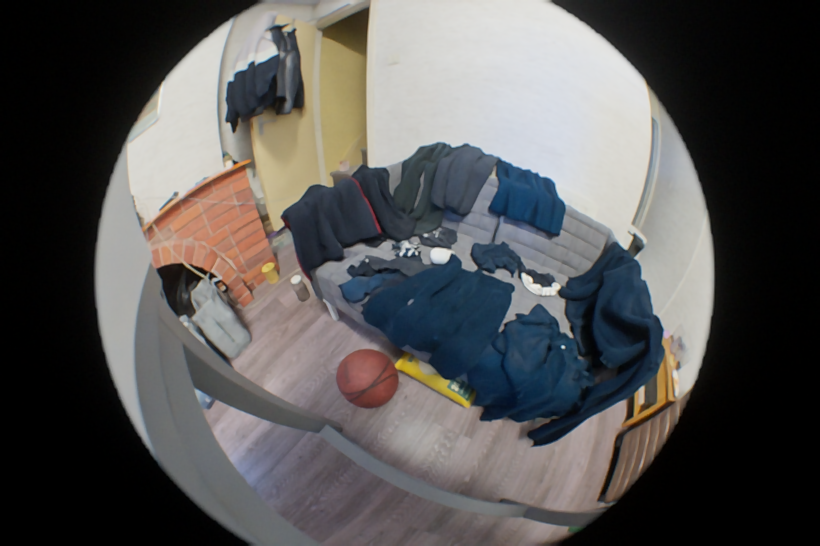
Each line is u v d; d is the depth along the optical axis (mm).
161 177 319
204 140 496
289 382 716
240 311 982
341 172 1826
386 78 798
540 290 632
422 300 545
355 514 296
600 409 246
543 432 408
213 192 643
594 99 289
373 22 441
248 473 304
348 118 1675
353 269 680
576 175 632
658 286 533
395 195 938
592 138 450
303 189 1490
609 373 290
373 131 1103
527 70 416
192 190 489
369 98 932
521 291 649
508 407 501
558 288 617
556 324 512
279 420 259
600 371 343
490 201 787
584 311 505
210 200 640
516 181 713
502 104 635
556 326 508
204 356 129
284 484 335
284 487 323
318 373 773
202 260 656
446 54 548
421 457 521
